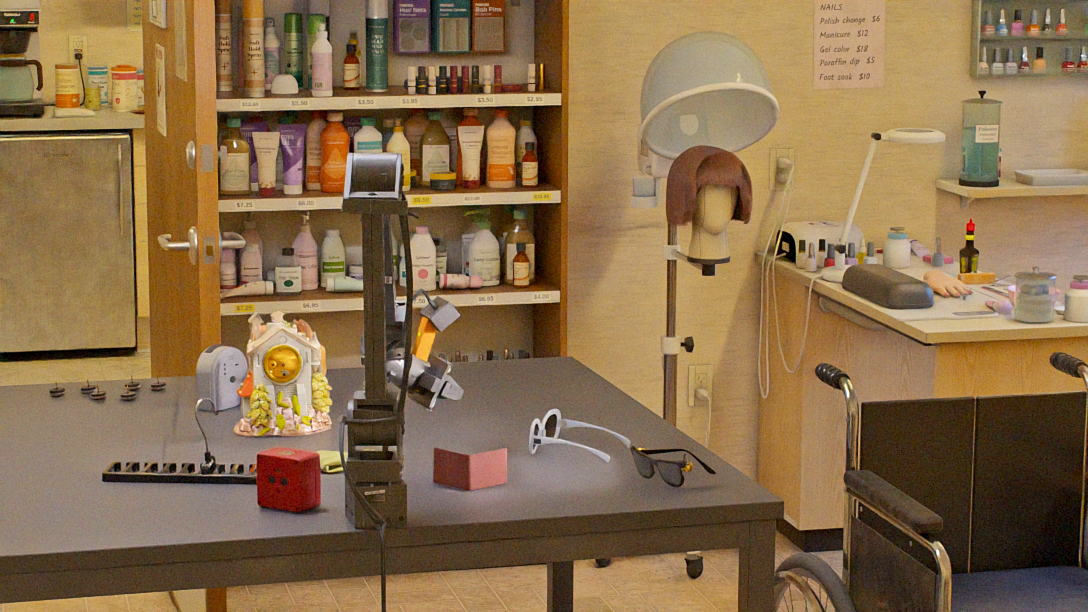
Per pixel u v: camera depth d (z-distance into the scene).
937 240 6.255
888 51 6.487
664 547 3.803
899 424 4.099
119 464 4.006
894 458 4.108
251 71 5.797
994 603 3.980
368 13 5.947
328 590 5.965
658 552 3.801
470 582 6.039
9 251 8.675
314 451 4.152
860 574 4.070
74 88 8.991
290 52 6.008
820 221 6.408
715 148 5.771
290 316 6.199
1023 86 6.602
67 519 3.702
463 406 4.514
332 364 6.249
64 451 4.143
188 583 3.596
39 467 4.029
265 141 5.854
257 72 5.800
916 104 6.534
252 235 6.070
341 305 5.919
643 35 6.311
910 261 6.353
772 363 6.440
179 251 5.412
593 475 3.994
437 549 3.697
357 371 4.831
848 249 6.187
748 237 6.484
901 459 4.112
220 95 5.854
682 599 5.904
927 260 6.333
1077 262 6.738
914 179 6.572
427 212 6.239
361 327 6.251
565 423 4.234
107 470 3.950
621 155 6.355
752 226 6.481
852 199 6.538
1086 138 6.676
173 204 5.484
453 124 6.154
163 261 5.735
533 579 6.068
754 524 3.839
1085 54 6.592
